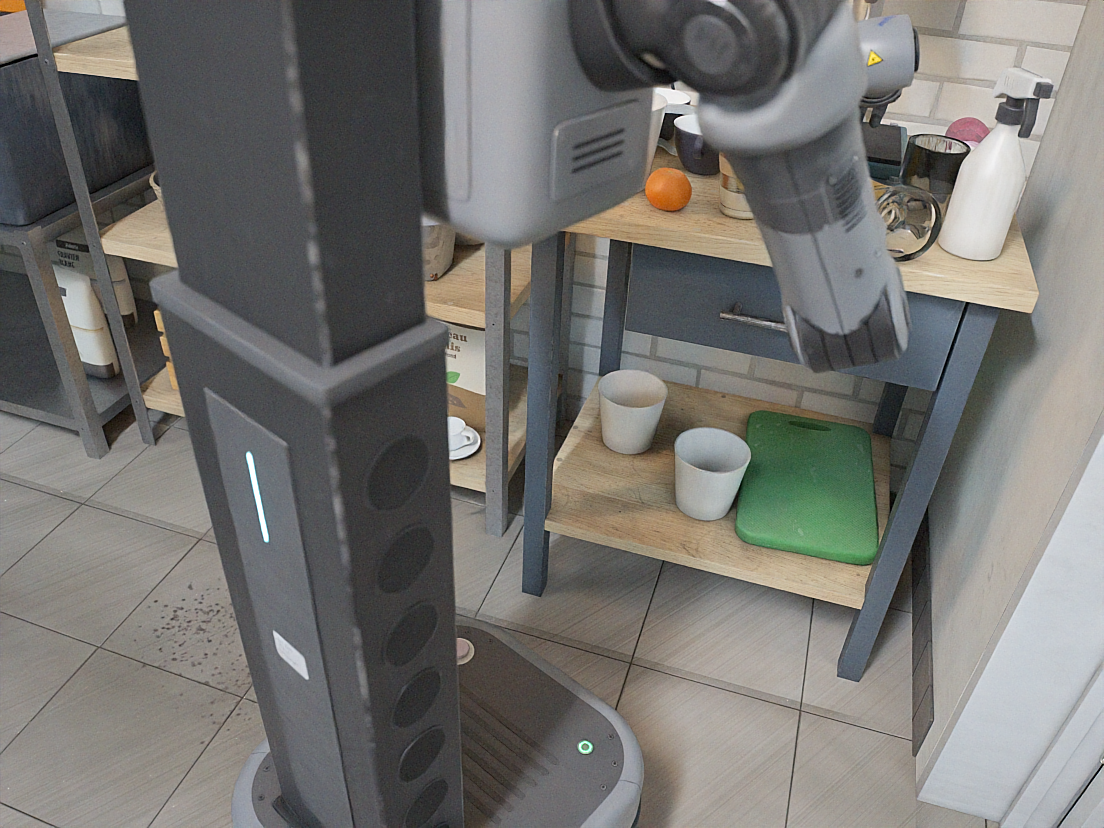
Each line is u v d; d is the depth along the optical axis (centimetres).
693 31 49.0
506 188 55.7
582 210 61.3
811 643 162.8
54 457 198.7
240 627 86.5
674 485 167.6
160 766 137.1
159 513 184.9
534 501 156.4
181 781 135.4
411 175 54.7
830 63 49.7
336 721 79.5
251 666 89.8
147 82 55.8
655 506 162.4
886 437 182.7
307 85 46.3
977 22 143.7
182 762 137.9
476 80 52.6
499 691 121.6
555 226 59.9
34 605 162.9
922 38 147.7
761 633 164.4
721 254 116.8
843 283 63.4
